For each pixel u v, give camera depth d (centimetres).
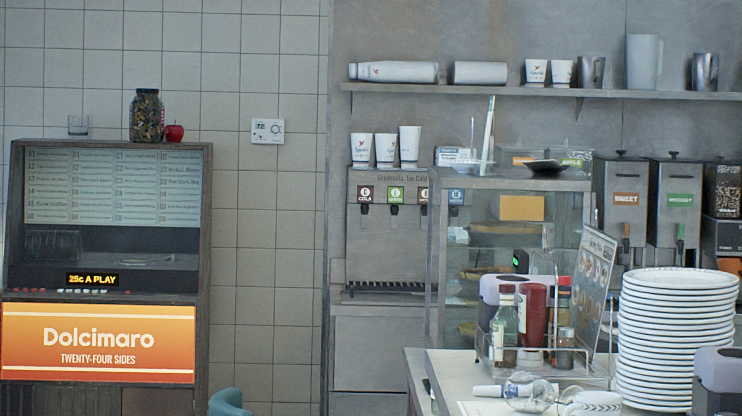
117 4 722.0
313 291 732.3
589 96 702.9
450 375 393.8
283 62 725.3
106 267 687.3
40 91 723.7
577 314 408.9
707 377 291.7
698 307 354.0
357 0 724.3
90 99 724.4
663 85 729.8
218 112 726.1
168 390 675.9
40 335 673.4
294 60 725.4
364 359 663.1
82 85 724.0
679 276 372.4
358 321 662.1
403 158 715.3
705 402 292.5
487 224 512.1
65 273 684.0
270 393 734.6
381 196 698.6
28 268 683.6
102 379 675.2
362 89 700.6
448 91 701.5
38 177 711.1
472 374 395.9
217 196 728.4
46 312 672.9
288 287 731.9
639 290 350.2
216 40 724.1
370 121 727.8
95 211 712.6
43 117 724.7
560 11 726.6
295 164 728.3
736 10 728.4
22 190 711.4
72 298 672.5
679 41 728.7
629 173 690.0
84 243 713.4
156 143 699.0
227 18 723.5
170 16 722.9
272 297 731.9
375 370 663.5
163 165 712.0
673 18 728.0
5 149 725.0
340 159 728.6
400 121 728.1
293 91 726.2
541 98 728.9
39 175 711.0
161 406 676.2
